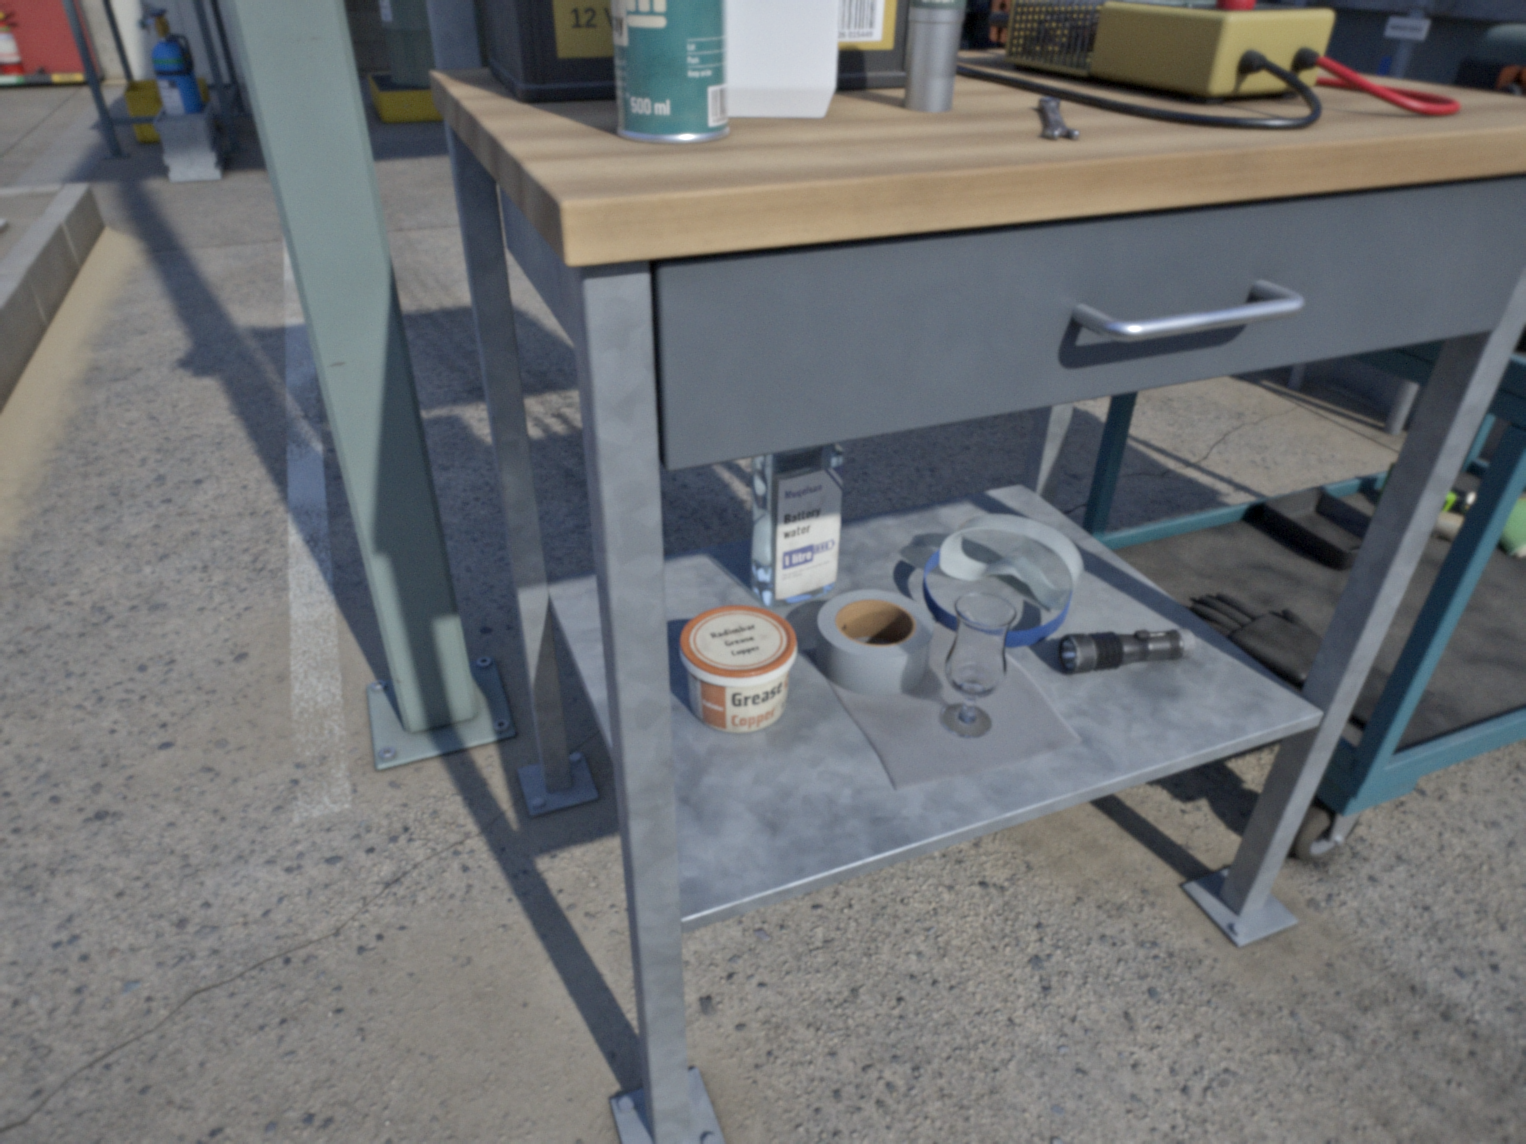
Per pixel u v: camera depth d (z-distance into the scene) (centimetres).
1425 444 82.9
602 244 45.6
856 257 52.0
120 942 111.1
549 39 65.9
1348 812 110.9
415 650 131.4
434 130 541.8
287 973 108.0
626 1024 103.4
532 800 128.9
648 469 54.4
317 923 113.4
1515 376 84.2
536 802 127.8
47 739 138.3
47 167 451.7
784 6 59.6
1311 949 111.9
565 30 65.9
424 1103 96.3
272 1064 99.4
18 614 162.9
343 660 153.7
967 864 121.6
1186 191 56.5
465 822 126.4
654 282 49.3
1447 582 93.4
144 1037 101.7
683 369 51.6
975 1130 94.7
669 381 51.7
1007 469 210.3
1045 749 92.9
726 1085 98.1
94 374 248.5
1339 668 95.2
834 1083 98.4
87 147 491.6
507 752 137.1
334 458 211.2
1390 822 128.0
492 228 91.0
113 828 124.9
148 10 434.5
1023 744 93.4
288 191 98.6
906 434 224.2
